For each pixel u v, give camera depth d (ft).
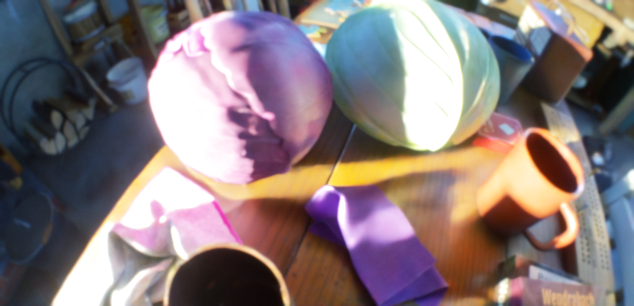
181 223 0.683
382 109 0.701
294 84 0.565
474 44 0.618
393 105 0.671
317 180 0.917
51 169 3.864
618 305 2.240
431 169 0.947
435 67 0.597
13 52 2.974
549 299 0.503
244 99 0.527
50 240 2.272
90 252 0.728
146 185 0.896
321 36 1.540
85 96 3.986
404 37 0.615
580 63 0.959
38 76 3.742
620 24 2.582
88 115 4.035
